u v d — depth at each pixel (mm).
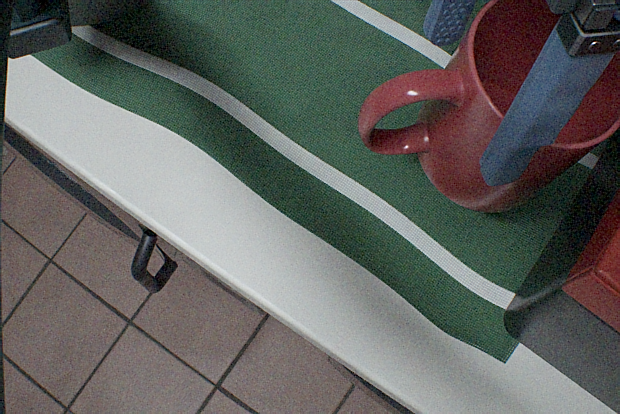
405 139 367
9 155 1392
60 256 1337
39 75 452
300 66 455
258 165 435
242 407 1266
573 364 366
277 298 414
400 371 403
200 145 438
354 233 424
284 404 1269
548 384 401
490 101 289
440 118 339
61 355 1285
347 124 444
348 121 444
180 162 436
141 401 1264
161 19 463
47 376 1273
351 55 457
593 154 441
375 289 416
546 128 253
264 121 443
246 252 421
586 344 324
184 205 429
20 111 445
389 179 434
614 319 275
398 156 438
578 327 312
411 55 458
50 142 439
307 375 1283
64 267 1331
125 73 451
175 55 456
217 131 440
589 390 388
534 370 404
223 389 1275
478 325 408
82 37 459
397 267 418
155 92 448
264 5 467
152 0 468
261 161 435
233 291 1195
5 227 1350
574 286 276
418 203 430
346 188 432
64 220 1356
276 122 443
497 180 292
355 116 445
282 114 445
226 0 468
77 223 1357
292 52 457
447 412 397
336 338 408
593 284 262
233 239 423
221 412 1262
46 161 1065
